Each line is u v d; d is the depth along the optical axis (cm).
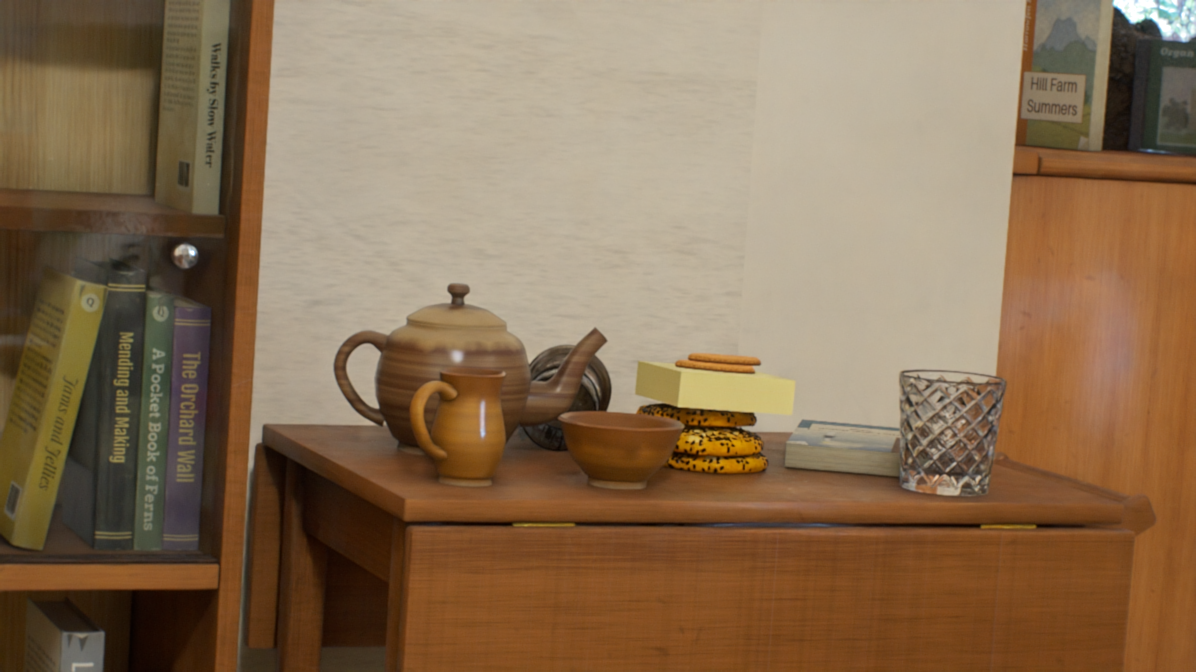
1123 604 238.7
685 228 274.2
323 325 262.2
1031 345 298.0
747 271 277.0
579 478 233.2
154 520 233.1
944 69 282.3
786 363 279.6
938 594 232.2
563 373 243.1
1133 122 318.5
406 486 222.8
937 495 237.3
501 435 225.5
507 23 265.4
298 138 259.4
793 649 228.0
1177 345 304.4
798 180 277.9
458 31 263.8
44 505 229.3
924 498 235.1
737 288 276.8
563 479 232.1
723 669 226.0
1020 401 298.2
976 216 285.4
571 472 236.3
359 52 260.6
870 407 283.5
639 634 223.0
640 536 222.1
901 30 280.2
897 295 283.2
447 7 263.1
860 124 279.7
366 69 261.0
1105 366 301.5
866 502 231.3
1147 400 303.8
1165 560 306.8
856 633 229.9
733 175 275.4
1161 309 303.2
